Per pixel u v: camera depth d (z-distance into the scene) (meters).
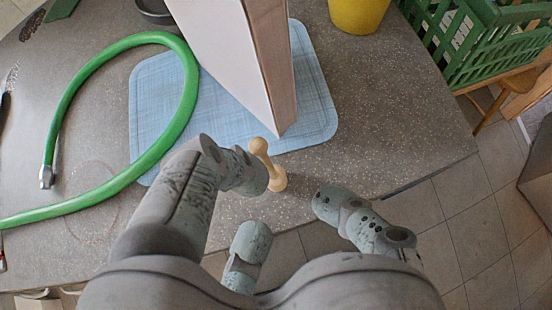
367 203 0.169
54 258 0.282
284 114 0.256
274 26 0.151
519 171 1.068
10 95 0.383
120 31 0.371
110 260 0.058
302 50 0.315
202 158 0.107
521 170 1.067
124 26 0.373
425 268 1.026
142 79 0.331
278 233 0.270
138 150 0.304
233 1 0.124
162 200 0.075
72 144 0.325
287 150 0.284
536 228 0.970
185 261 0.055
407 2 0.402
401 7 0.491
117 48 0.343
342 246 1.102
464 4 0.275
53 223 0.296
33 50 0.407
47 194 0.309
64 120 0.339
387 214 1.115
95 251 0.280
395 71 0.300
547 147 0.894
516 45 0.327
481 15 0.254
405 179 0.266
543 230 0.957
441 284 0.993
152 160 0.283
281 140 0.287
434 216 1.083
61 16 0.409
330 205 0.178
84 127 0.329
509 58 0.375
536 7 0.227
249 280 0.170
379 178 0.270
